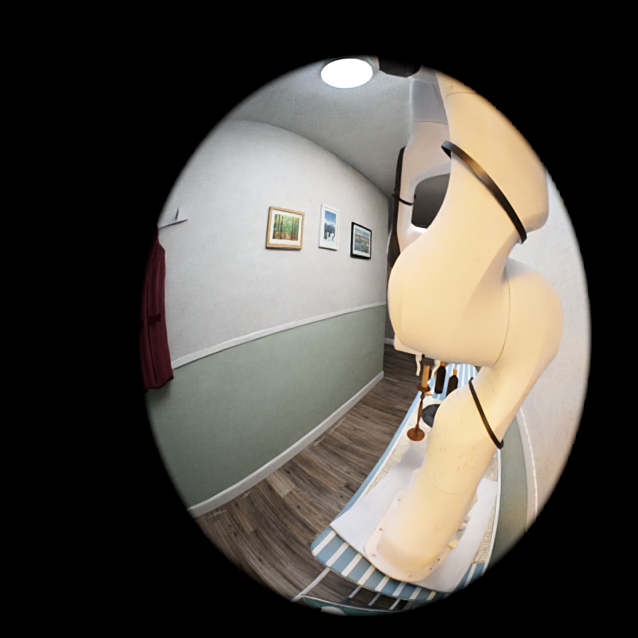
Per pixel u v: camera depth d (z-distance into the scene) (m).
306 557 0.590
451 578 0.098
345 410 2.088
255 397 1.074
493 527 0.171
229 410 0.879
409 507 0.208
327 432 1.773
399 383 2.768
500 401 0.147
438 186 1.743
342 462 1.436
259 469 1.074
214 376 0.781
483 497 0.253
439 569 0.131
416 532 0.171
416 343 0.181
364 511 0.283
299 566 0.505
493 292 0.121
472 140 0.067
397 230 0.347
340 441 1.675
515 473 0.274
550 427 0.171
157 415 0.308
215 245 0.677
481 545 0.145
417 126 0.176
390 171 1.628
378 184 1.989
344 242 1.705
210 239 0.634
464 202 0.105
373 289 2.326
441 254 0.135
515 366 0.134
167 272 0.392
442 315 0.149
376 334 2.557
